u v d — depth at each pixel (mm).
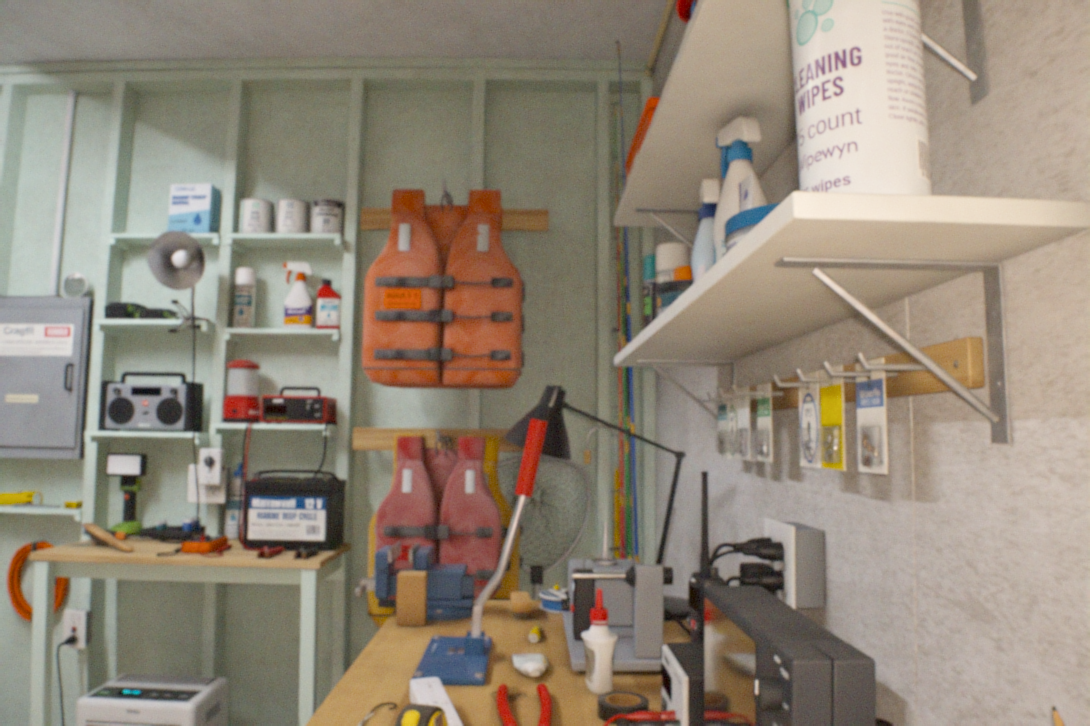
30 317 2305
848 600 895
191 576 1953
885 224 501
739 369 1392
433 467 2060
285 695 2303
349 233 2359
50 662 1914
